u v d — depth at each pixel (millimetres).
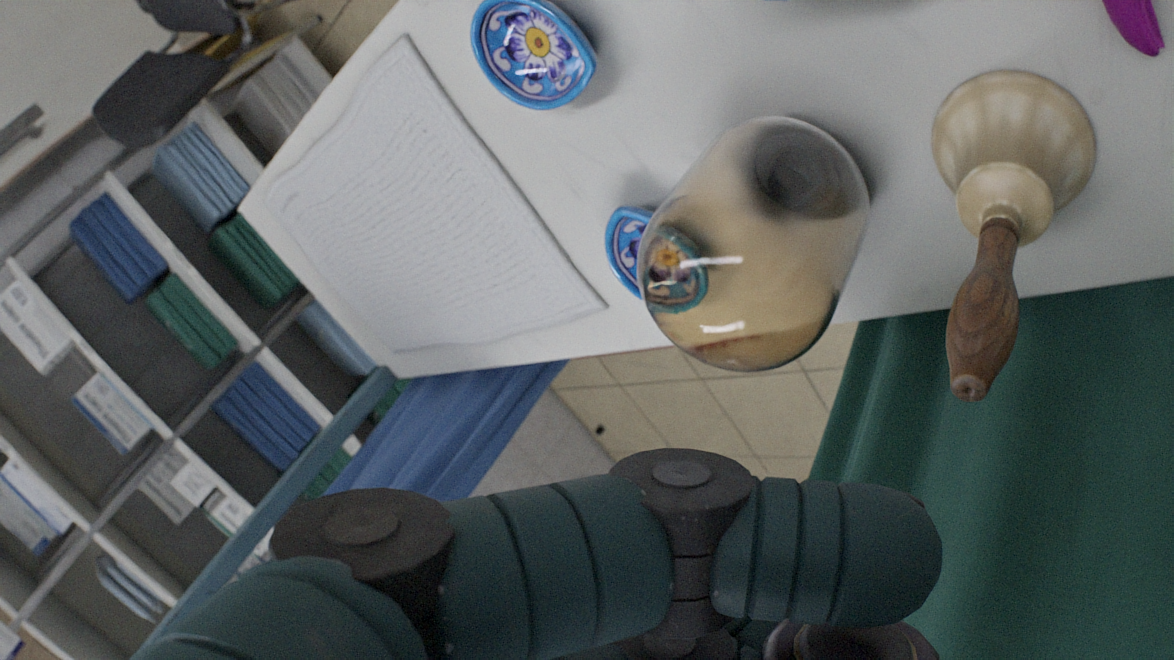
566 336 633
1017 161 240
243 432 1909
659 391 2521
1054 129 246
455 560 93
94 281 1894
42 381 1759
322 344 2219
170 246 1688
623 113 408
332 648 71
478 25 386
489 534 97
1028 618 236
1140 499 231
